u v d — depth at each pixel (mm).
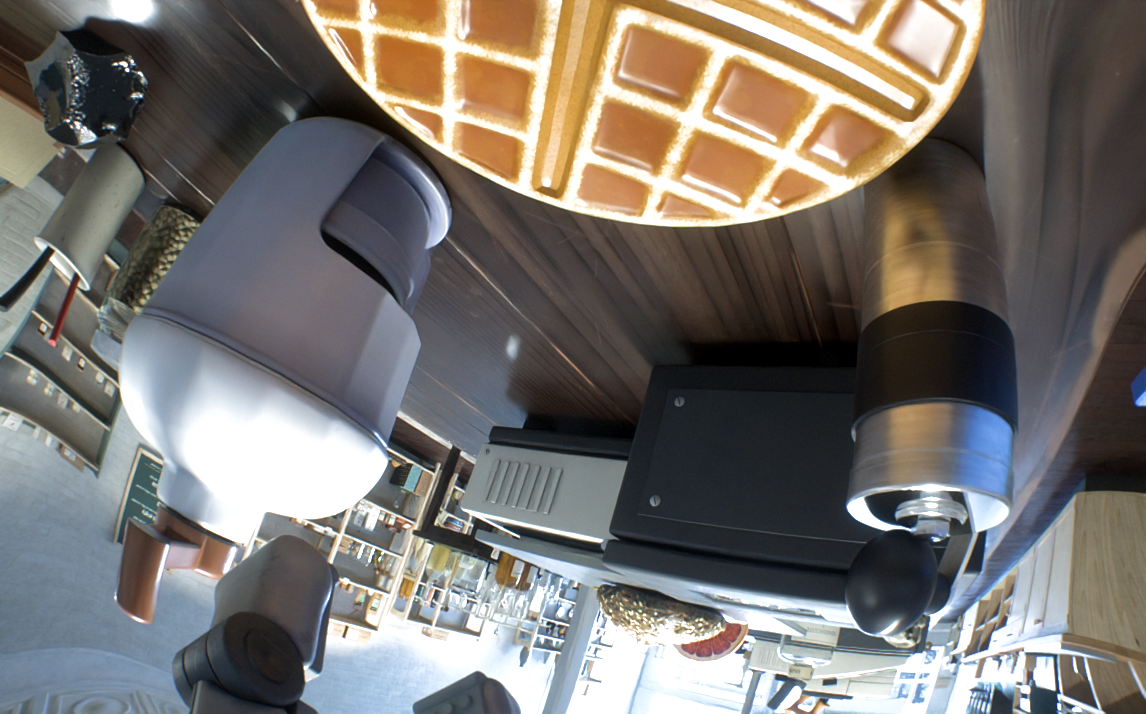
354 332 196
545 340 369
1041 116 120
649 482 281
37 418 2661
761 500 248
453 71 144
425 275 338
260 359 169
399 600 5780
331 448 184
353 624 4954
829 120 125
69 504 2840
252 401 164
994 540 482
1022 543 3258
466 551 3564
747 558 241
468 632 6475
